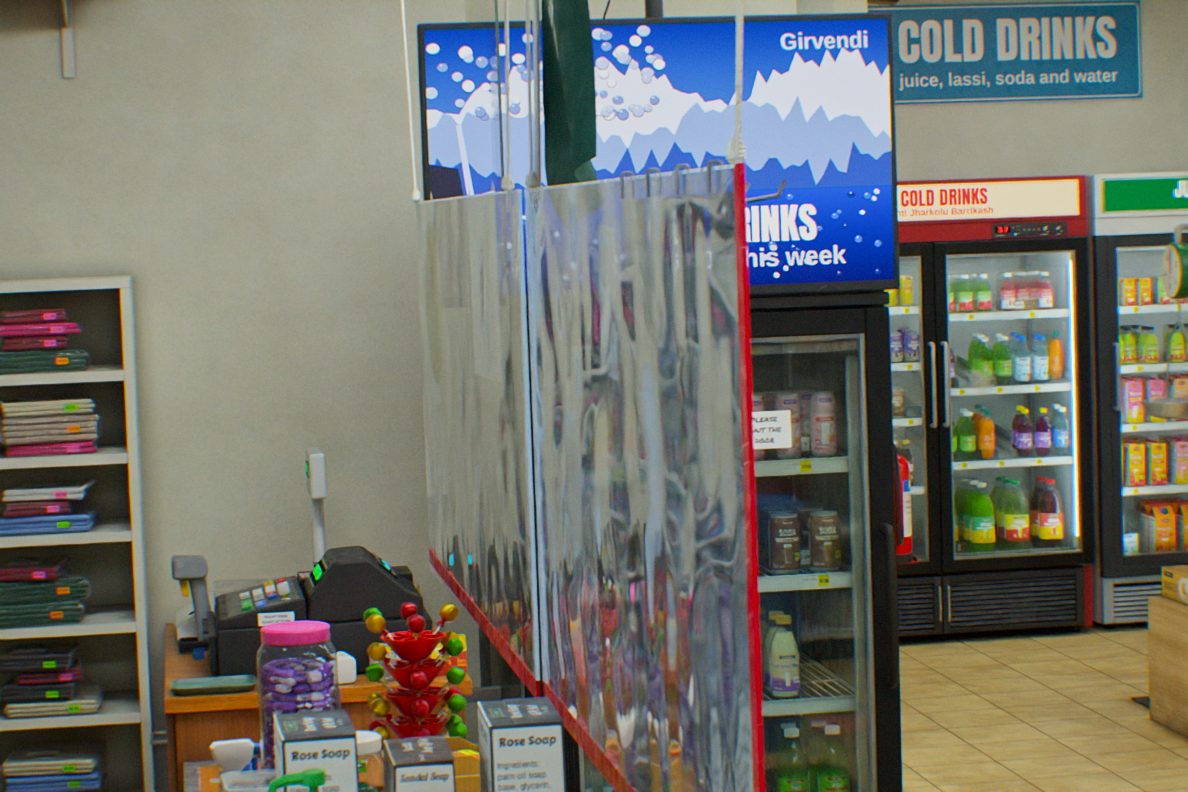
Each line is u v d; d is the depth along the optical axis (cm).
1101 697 1011.2
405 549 619.4
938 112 1218.9
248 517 613.3
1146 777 868.3
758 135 533.1
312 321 612.9
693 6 622.1
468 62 523.3
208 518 611.9
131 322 575.2
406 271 615.5
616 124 528.5
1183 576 939.3
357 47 610.6
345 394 615.1
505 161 525.6
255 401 612.0
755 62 532.1
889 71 536.5
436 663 395.3
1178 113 1236.7
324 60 609.7
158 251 606.5
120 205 604.5
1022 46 1222.2
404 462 618.1
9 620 575.4
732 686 213.4
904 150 1217.5
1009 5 1220.1
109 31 601.8
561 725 241.1
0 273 601.3
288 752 237.3
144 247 606.0
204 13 604.8
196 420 610.2
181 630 574.7
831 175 535.9
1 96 599.0
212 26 605.3
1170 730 943.4
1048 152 1228.1
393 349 616.1
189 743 513.5
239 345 610.6
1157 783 858.7
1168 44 1233.9
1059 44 1224.9
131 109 603.6
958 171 1222.0
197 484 611.1
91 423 578.2
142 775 612.4
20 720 576.7
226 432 611.4
